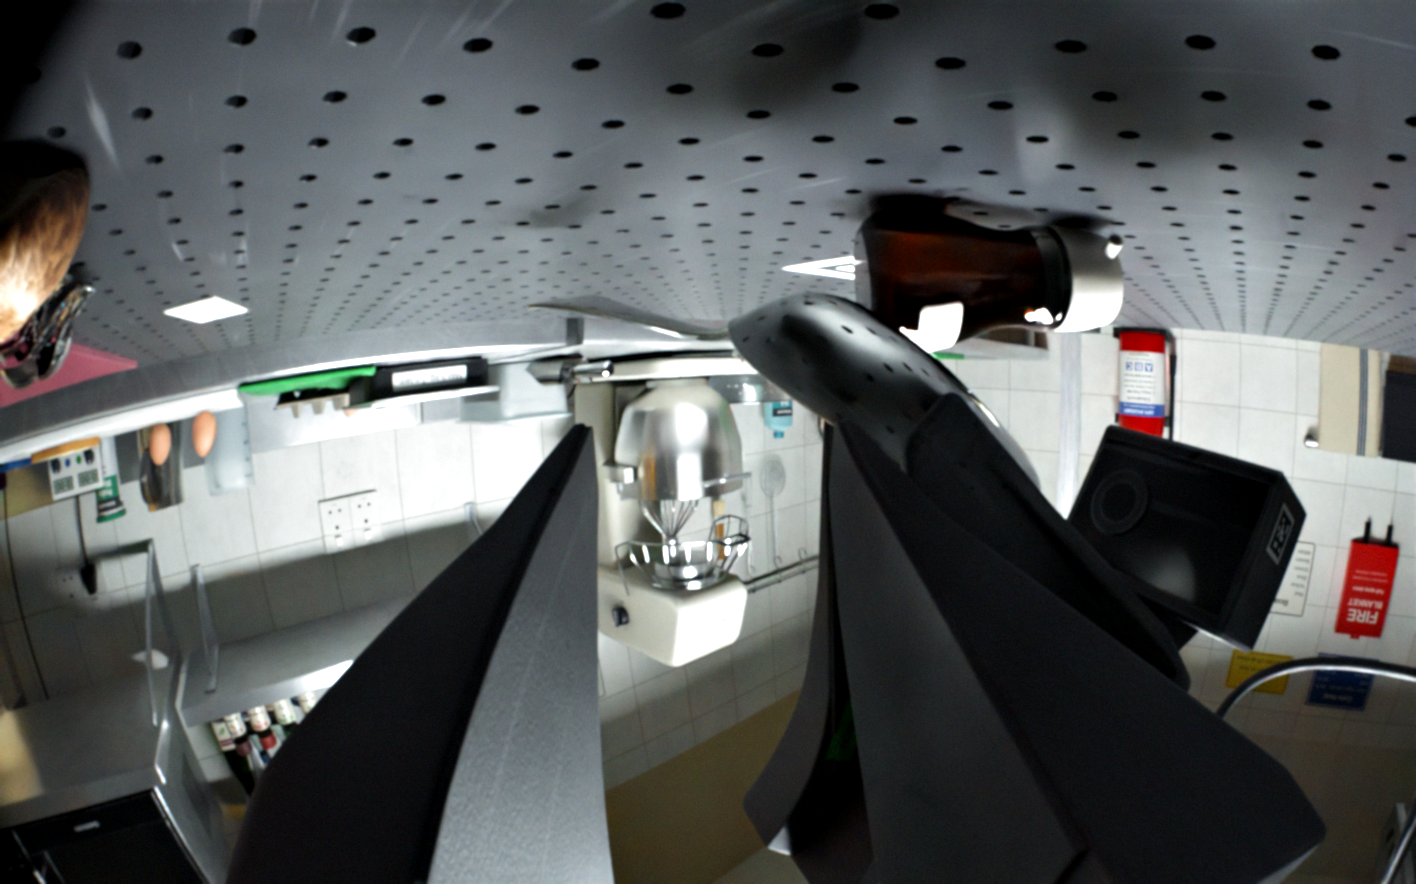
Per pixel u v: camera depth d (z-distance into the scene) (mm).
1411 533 1386
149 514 507
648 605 1221
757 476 2050
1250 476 144
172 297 112
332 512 926
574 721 67
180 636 569
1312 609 1631
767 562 2133
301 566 866
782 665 2251
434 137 101
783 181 190
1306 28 56
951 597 57
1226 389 1719
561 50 81
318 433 877
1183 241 237
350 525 967
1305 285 275
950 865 55
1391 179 101
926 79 111
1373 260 183
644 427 1114
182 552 588
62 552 273
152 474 435
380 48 55
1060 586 119
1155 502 166
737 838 2113
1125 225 226
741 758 2106
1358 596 1492
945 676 55
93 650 333
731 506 1967
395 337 478
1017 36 87
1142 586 160
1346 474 1515
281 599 818
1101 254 228
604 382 1241
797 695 2343
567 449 75
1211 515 150
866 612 79
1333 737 1593
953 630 54
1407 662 1411
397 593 1083
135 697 356
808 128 142
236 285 143
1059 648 52
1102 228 237
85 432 171
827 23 86
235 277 133
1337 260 203
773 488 2120
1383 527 1451
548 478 69
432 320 422
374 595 1030
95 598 354
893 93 119
